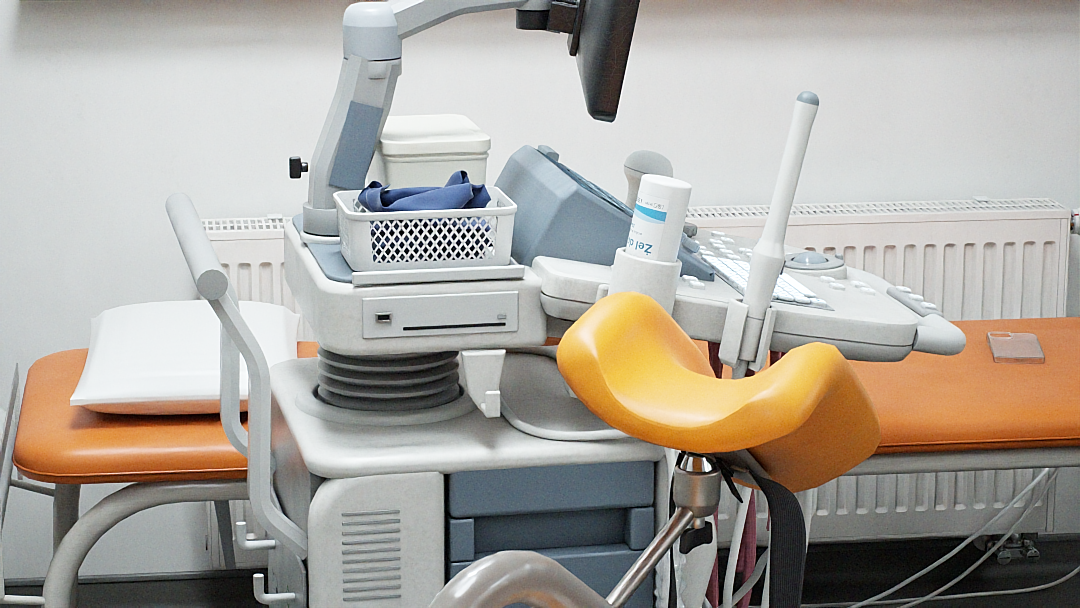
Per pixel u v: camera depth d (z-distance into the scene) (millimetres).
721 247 3324
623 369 2132
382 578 2986
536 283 2982
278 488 3313
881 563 4567
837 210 4322
